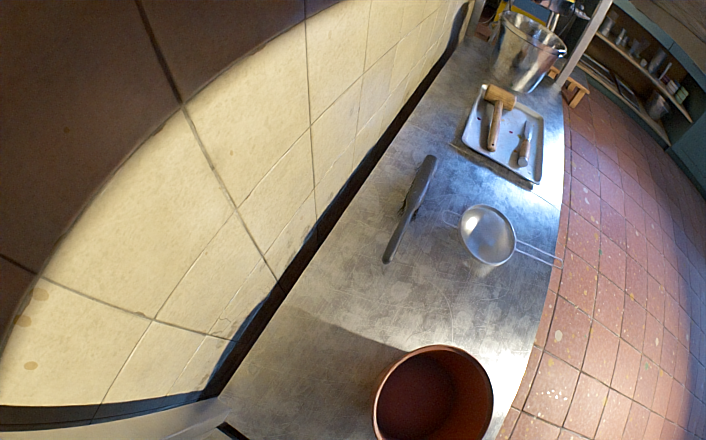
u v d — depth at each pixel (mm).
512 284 565
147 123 153
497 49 840
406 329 524
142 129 151
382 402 460
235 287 408
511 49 771
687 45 160
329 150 475
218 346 451
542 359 664
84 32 82
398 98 719
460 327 525
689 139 945
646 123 1238
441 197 657
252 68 213
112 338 200
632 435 485
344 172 623
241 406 450
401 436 430
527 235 620
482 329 522
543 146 738
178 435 256
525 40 696
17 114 70
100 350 188
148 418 236
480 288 561
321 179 518
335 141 478
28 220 98
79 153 116
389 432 434
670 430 431
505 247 574
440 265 583
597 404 574
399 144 726
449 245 603
